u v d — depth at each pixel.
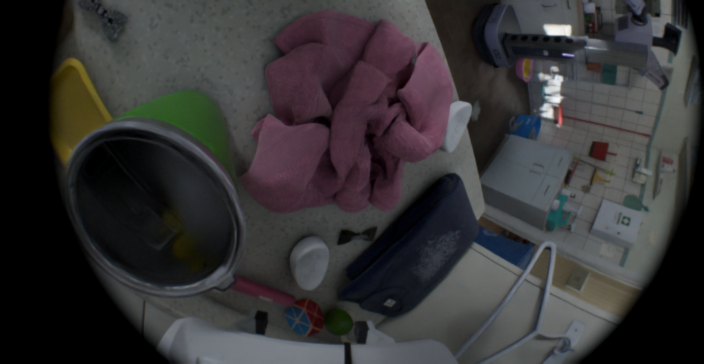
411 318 0.445
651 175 1.326
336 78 0.268
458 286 0.470
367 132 0.305
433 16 1.557
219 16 0.202
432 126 0.309
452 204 0.393
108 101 0.144
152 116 0.071
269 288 0.257
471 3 1.777
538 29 1.847
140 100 0.167
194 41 0.192
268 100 0.249
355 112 0.244
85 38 0.117
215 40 0.205
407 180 0.393
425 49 0.308
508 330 0.323
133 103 0.163
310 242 0.282
